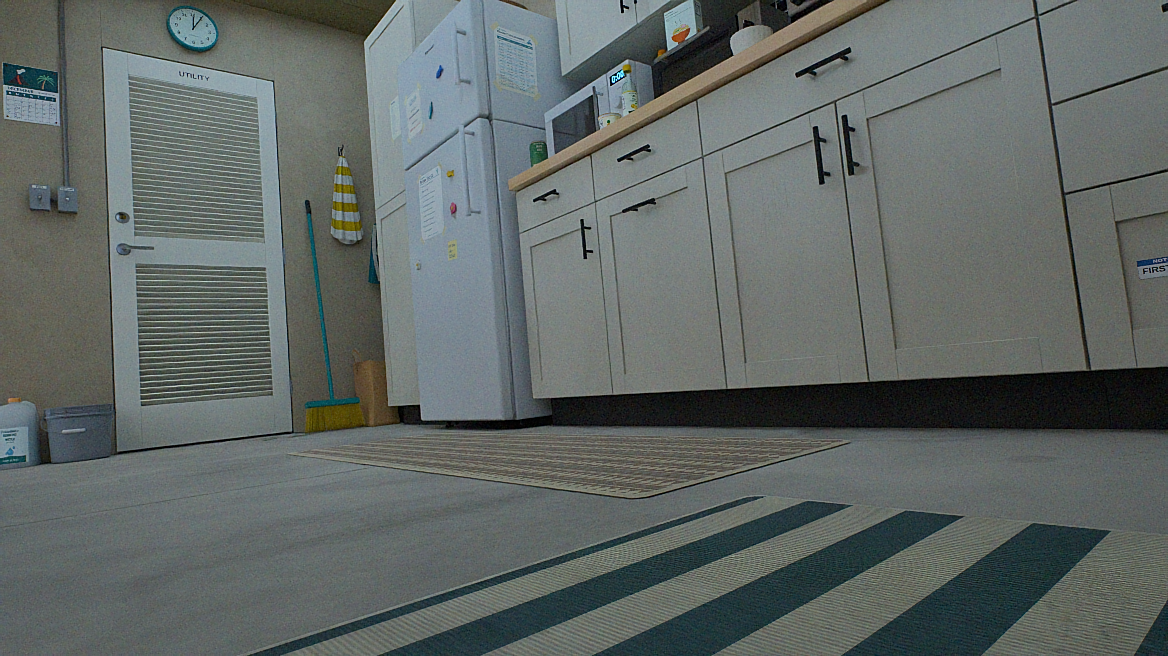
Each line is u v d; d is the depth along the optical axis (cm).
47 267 300.0
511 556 64.4
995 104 117.2
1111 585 41.3
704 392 182.0
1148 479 72.5
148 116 333.8
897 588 44.1
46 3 311.0
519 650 39.5
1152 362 100.4
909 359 129.5
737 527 64.2
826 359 143.6
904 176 130.2
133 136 328.6
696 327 174.1
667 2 215.3
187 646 47.7
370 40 349.4
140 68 332.4
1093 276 105.9
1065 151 108.5
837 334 141.4
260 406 349.3
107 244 315.2
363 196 398.4
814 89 144.4
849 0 134.4
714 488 90.1
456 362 257.3
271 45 374.3
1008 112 114.9
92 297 309.1
